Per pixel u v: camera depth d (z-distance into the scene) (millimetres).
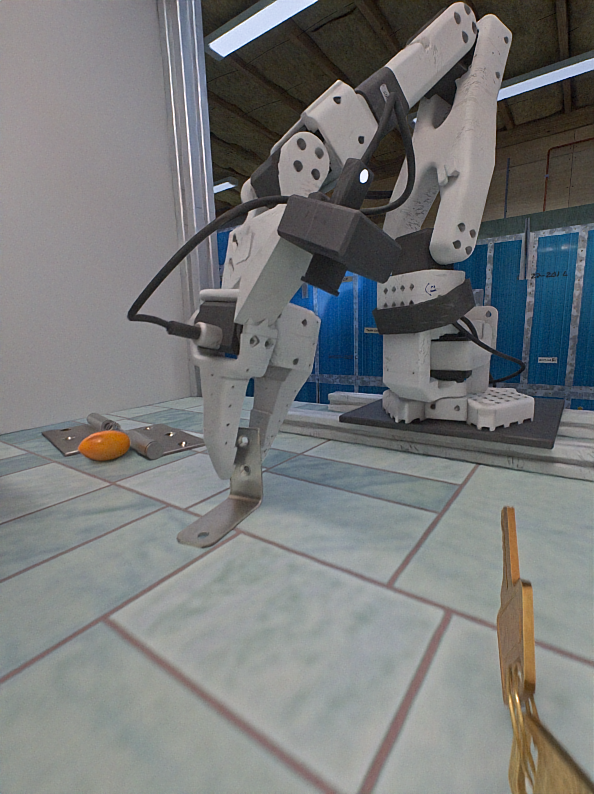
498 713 100
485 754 91
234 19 1992
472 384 308
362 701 104
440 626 129
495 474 255
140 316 161
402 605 139
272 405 227
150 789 86
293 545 180
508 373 1507
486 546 174
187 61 498
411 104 213
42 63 406
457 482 244
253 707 104
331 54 2358
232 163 3820
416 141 266
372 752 92
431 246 239
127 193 490
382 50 2343
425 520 199
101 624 136
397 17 2089
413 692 106
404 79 207
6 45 380
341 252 135
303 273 179
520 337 1463
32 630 134
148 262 521
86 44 438
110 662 120
